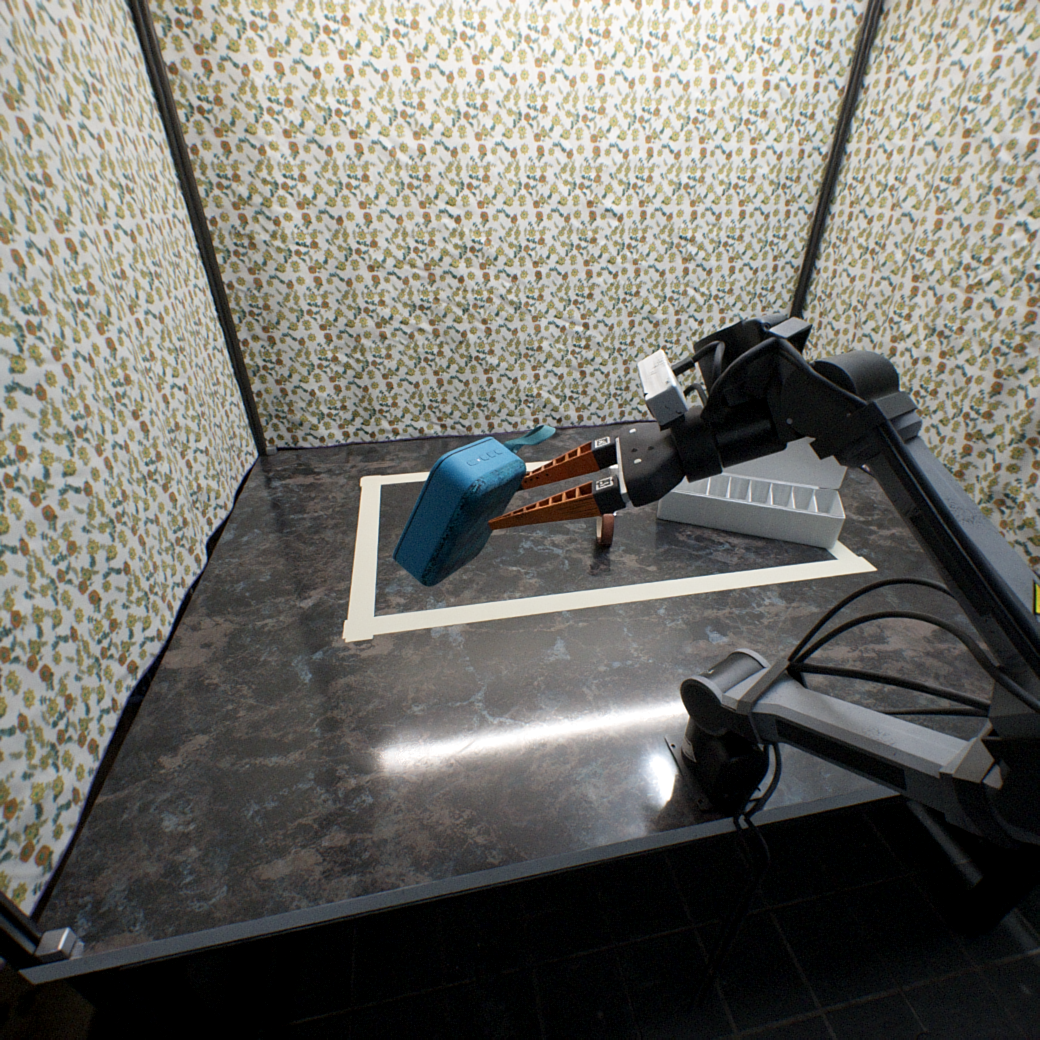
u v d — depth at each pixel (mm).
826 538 1011
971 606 345
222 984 1029
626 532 1065
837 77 1201
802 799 610
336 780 628
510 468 499
